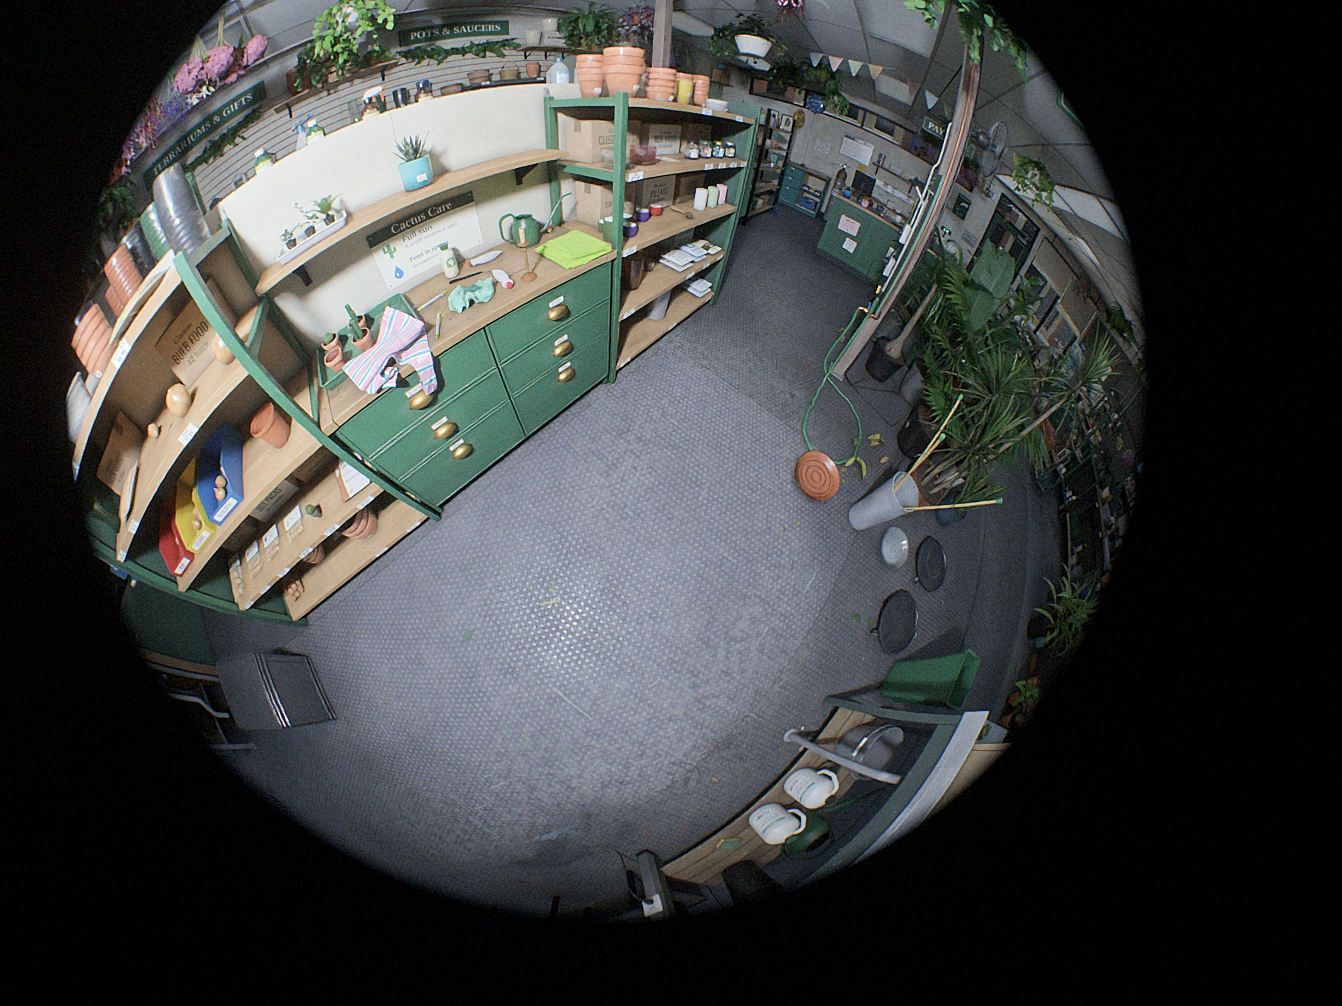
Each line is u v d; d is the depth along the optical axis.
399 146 0.597
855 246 2.819
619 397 1.791
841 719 0.497
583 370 1.530
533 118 0.907
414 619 0.960
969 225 2.249
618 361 1.792
